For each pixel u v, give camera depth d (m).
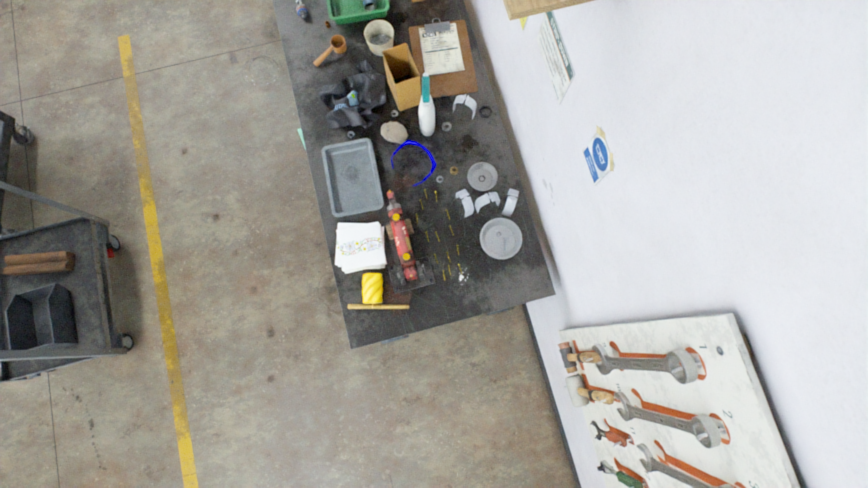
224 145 2.713
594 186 1.211
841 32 0.492
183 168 2.686
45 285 2.313
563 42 1.169
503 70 1.752
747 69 0.627
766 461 0.747
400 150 1.748
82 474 2.366
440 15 1.860
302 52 1.828
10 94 2.777
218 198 2.650
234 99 2.770
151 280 2.559
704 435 0.837
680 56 0.752
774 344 0.710
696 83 0.732
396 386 2.449
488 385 2.450
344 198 1.707
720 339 0.784
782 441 0.749
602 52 0.994
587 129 1.164
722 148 0.712
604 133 1.073
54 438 2.399
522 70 1.537
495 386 2.449
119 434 2.403
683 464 1.040
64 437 2.401
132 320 2.517
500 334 2.501
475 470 2.369
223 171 2.682
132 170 2.683
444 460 2.378
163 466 2.373
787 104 0.580
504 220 1.656
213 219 2.626
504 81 1.776
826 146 0.542
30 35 2.854
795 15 0.539
